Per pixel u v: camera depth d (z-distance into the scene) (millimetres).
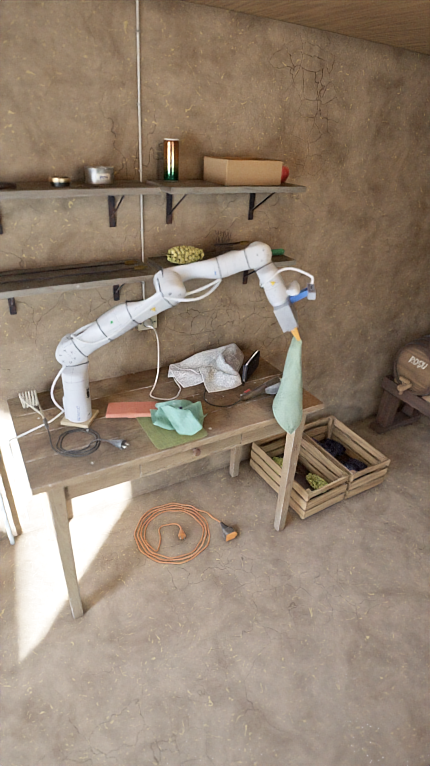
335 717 1529
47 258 1625
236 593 1951
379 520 2367
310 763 1404
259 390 1863
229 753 1421
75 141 1487
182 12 1451
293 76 1750
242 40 1589
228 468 2679
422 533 2298
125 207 1678
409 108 2107
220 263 1403
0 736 1419
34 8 1257
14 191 1262
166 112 1584
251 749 1434
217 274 1418
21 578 1953
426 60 2022
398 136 2155
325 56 1774
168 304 1422
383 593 1979
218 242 1828
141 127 1568
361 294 2569
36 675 1601
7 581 1935
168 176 1617
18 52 1291
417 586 2017
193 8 1461
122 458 1503
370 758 1420
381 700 1583
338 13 1460
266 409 1813
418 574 2075
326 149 1989
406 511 2433
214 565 2074
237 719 1513
